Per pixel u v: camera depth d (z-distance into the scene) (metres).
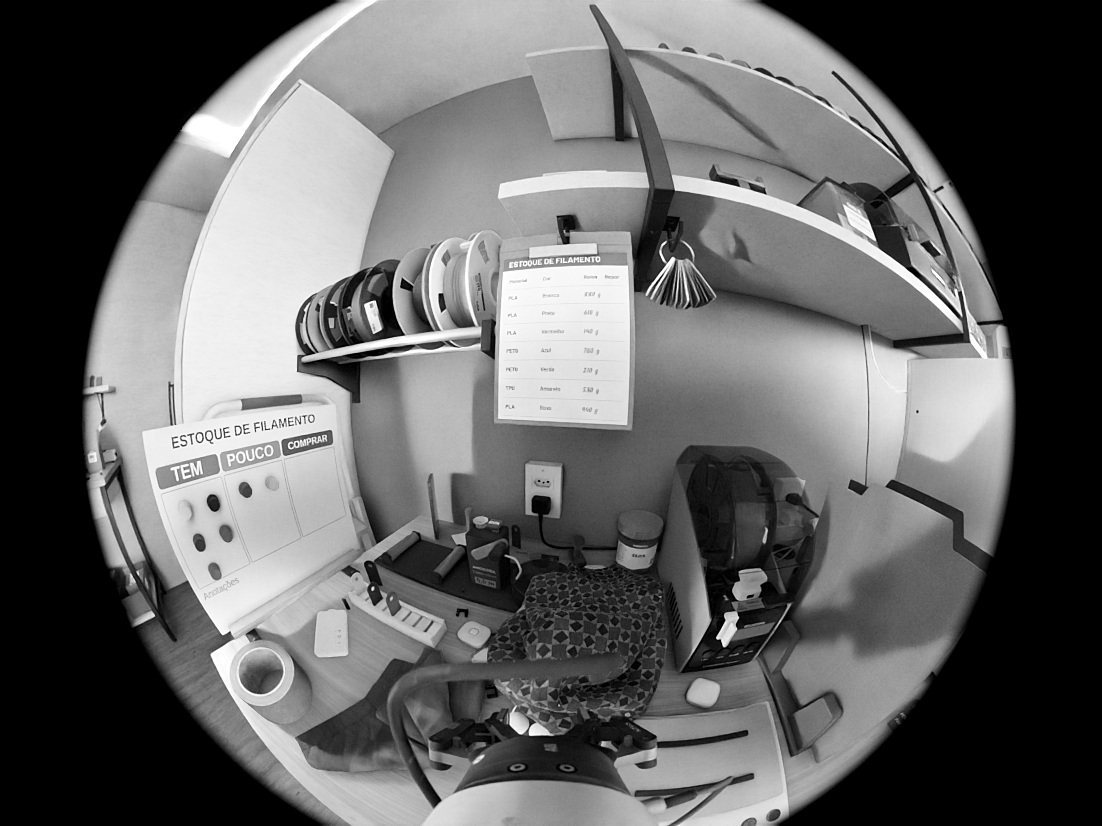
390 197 0.573
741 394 0.451
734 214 0.196
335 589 0.305
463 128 0.491
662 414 0.494
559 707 0.144
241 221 0.186
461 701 0.169
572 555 0.494
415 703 0.149
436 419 0.605
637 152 0.414
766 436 0.446
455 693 0.181
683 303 0.252
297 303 0.436
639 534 0.414
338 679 0.144
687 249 0.308
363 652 0.205
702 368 0.465
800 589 0.188
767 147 0.267
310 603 0.248
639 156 0.416
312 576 0.277
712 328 0.450
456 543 0.531
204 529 0.109
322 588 0.294
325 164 0.328
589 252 0.256
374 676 0.174
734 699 0.137
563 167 0.461
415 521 0.610
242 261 0.238
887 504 0.095
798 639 0.143
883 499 0.102
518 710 0.174
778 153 0.265
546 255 0.266
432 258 0.327
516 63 0.335
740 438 0.461
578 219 0.273
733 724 0.093
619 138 0.405
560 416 0.291
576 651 0.194
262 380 0.372
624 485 0.527
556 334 0.281
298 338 0.424
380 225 0.590
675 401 0.486
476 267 0.325
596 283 0.265
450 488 0.621
